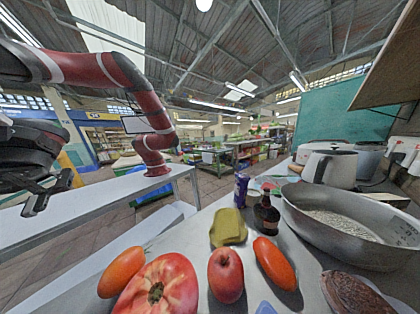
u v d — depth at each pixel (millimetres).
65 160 1029
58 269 683
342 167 354
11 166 163
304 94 829
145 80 337
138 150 612
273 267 162
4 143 170
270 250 182
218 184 1760
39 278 642
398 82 251
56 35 2447
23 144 183
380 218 215
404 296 144
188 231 265
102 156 3656
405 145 377
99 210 389
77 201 436
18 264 727
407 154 336
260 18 2739
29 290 590
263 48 3721
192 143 5979
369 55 4280
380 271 170
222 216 296
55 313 148
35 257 767
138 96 345
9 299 560
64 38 2510
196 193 914
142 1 2159
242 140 2352
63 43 2600
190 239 244
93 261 556
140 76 319
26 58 202
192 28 2704
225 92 6165
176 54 3387
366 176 442
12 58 190
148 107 382
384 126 605
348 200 263
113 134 5336
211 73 4477
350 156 343
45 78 243
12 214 376
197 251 217
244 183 299
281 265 162
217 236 243
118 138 5490
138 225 777
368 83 246
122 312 119
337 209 284
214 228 260
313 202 322
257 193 353
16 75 206
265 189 228
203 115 8628
